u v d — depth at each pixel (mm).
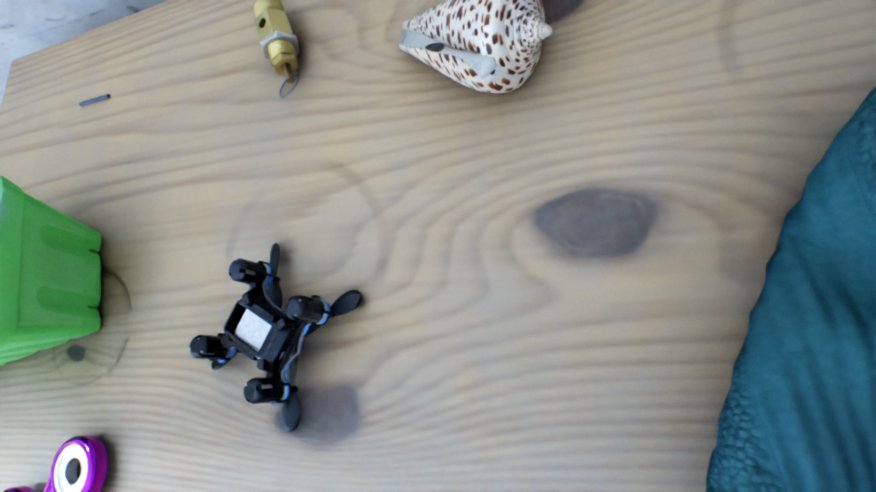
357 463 171
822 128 139
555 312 156
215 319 210
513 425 153
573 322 153
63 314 217
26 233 210
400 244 183
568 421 147
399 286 180
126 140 262
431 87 194
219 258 217
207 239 223
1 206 200
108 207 256
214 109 241
